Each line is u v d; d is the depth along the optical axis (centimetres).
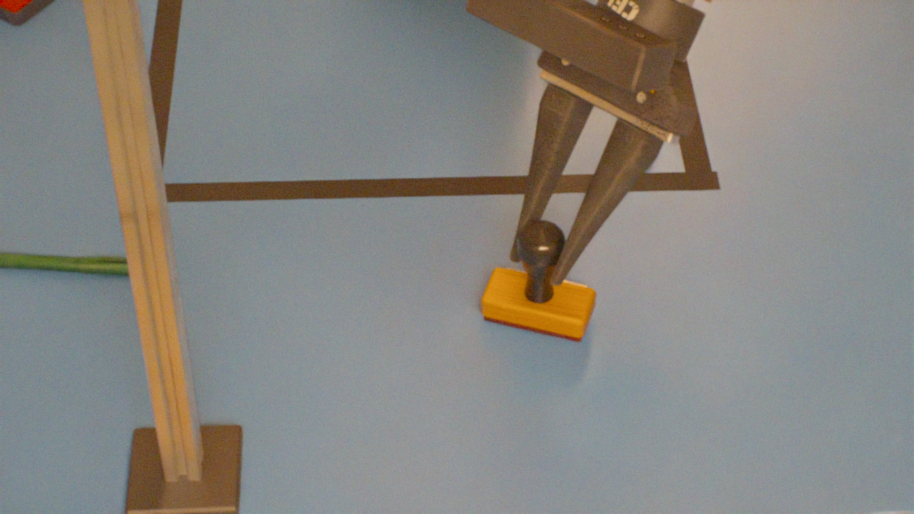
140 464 100.5
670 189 118.2
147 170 83.9
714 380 106.7
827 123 123.0
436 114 123.4
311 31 129.8
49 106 123.8
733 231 115.5
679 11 101.0
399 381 106.5
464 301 111.1
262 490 100.8
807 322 110.0
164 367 93.9
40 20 130.5
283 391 105.9
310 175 119.1
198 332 109.2
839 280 112.5
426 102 124.3
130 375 106.7
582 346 108.5
